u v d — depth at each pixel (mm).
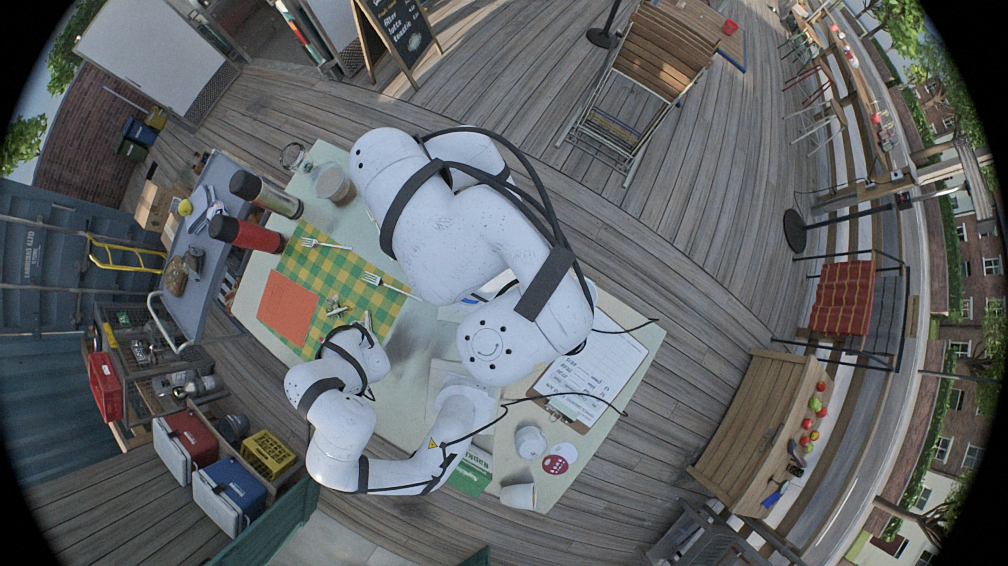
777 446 992
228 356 1585
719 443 1443
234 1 970
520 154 233
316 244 747
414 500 1562
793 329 1616
